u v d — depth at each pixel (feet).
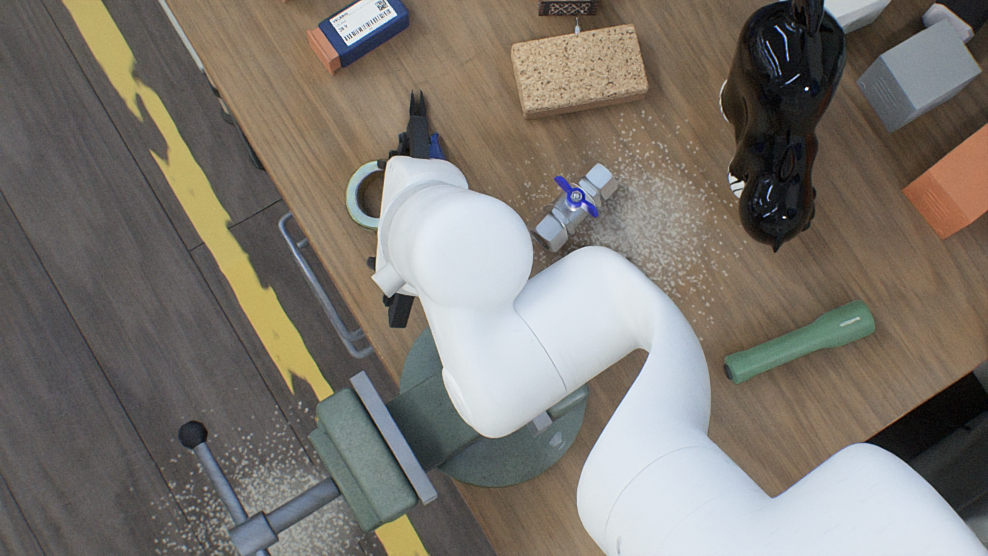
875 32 4.020
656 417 2.388
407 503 3.140
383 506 3.131
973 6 3.901
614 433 2.372
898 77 3.754
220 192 6.427
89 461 6.114
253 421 6.209
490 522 3.624
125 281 6.301
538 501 3.646
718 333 3.785
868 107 3.967
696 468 2.267
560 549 3.624
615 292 2.727
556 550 3.622
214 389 6.227
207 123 6.495
